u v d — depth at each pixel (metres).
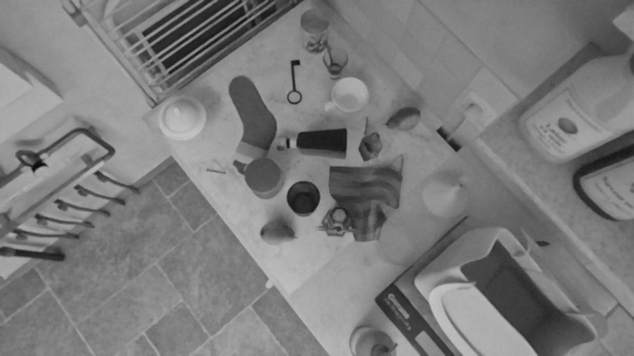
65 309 1.910
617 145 0.627
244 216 1.117
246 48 1.238
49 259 1.862
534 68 0.799
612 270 0.583
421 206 1.129
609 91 0.460
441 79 1.059
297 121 1.184
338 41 1.247
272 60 1.230
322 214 1.121
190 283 1.944
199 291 1.935
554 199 0.606
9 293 1.924
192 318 1.906
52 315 1.903
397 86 1.215
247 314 1.913
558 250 1.105
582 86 0.481
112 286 1.937
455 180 1.120
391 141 1.173
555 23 0.700
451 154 1.166
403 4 0.986
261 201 1.127
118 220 2.011
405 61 1.141
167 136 1.169
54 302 1.917
